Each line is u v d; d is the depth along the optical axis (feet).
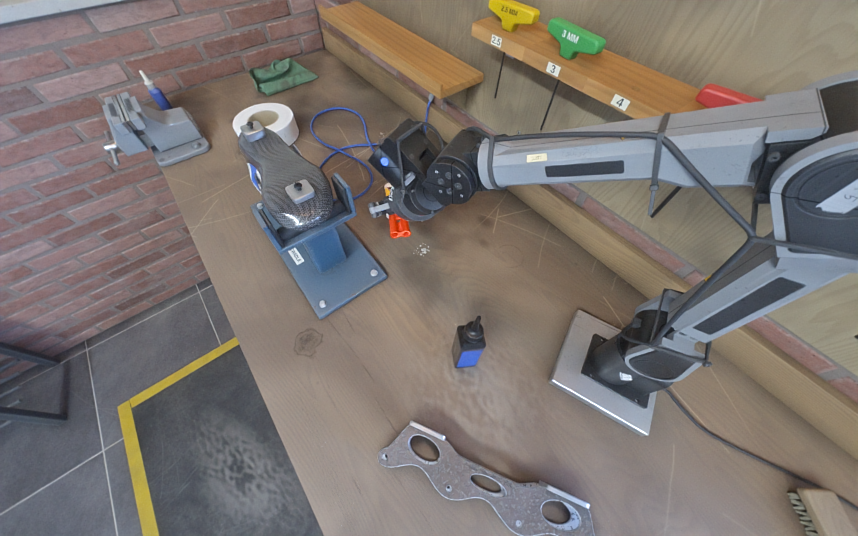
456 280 2.038
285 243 1.650
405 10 2.351
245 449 3.985
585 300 1.963
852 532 1.265
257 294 1.971
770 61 1.058
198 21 3.170
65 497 3.716
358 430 1.552
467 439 1.533
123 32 2.915
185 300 5.174
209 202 2.413
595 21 1.406
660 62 1.295
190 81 3.449
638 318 1.386
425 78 1.980
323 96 3.277
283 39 3.728
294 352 1.767
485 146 1.029
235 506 3.665
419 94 2.885
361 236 2.237
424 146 1.249
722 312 0.977
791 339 1.527
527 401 1.631
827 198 0.596
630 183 1.651
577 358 1.700
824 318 1.291
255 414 4.211
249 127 1.791
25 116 2.890
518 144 0.998
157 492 3.733
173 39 3.145
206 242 2.197
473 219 2.334
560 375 1.649
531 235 2.252
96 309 4.546
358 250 2.119
